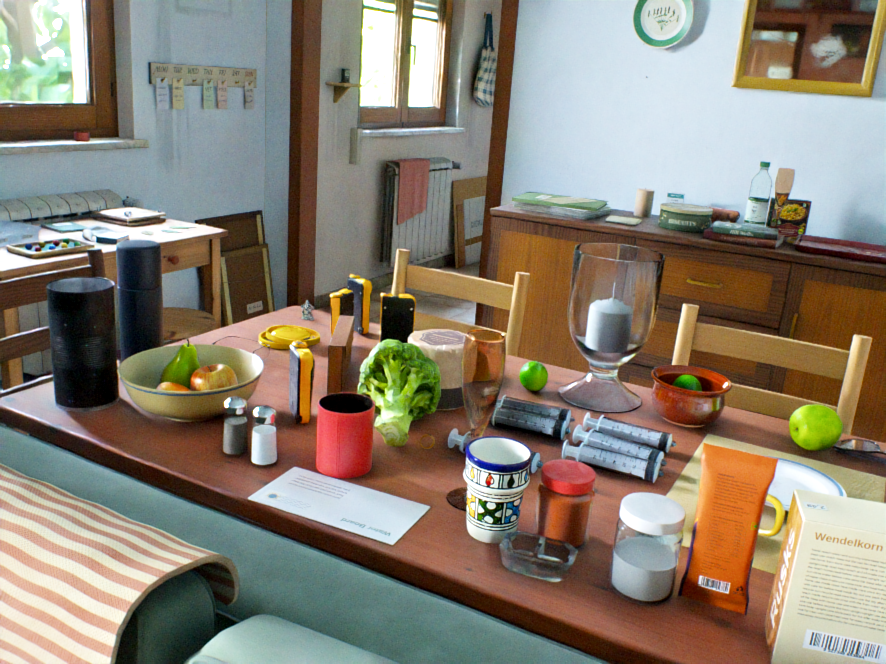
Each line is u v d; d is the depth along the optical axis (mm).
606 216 3036
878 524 802
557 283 2966
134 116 3312
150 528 776
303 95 3857
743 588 912
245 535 931
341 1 4323
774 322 2638
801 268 2563
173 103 3450
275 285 4200
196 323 2798
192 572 752
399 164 4987
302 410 1330
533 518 1107
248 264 3984
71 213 3041
